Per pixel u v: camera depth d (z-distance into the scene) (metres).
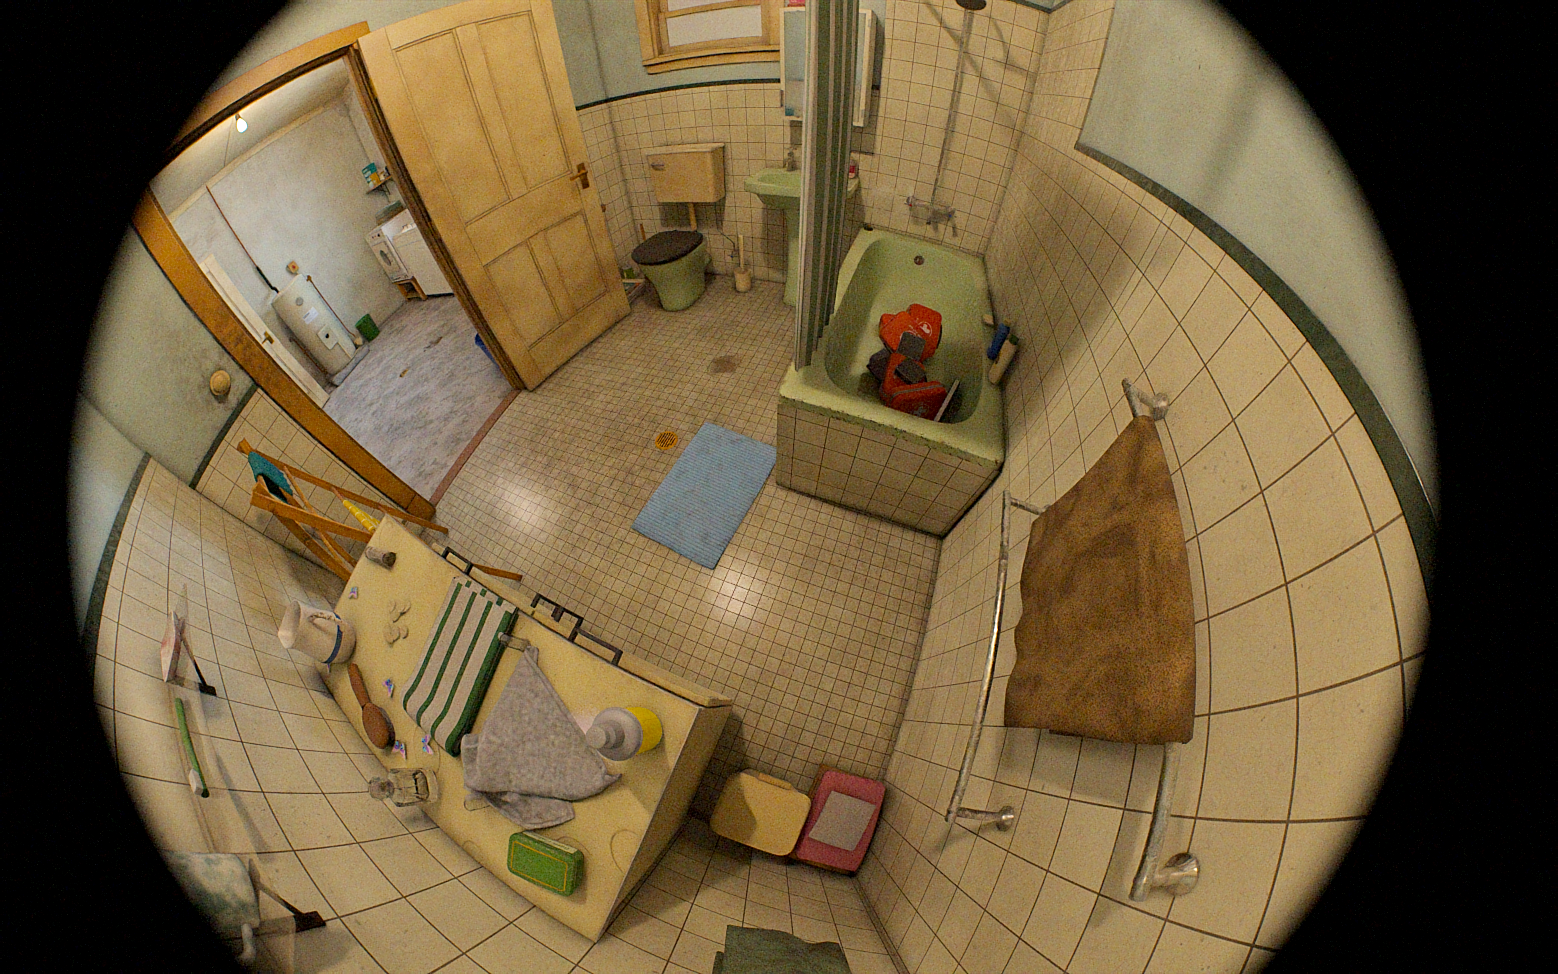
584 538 1.504
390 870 0.214
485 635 0.512
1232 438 0.224
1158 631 0.240
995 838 0.415
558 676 0.505
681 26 1.011
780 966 0.284
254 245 1.064
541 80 0.880
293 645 0.361
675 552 1.461
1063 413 0.692
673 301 2.179
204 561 0.309
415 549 0.615
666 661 1.262
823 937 0.471
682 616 1.340
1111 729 0.251
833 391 1.135
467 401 1.998
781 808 0.785
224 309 0.357
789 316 2.172
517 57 0.716
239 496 0.592
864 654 1.246
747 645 1.283
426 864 0.271
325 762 0.290
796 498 1.555
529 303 1.648
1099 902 0.170
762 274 2.375
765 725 1.148
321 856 0.146
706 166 1.630
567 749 0.447
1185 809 0.148
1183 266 0.285
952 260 1.696
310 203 1.416
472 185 1.019
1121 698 0.256
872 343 1.841
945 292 1.843
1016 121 0.963
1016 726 0.429
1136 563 0.304
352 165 1.599
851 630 1.290
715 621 1.328
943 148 1.226
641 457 1.689
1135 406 0.361
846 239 1.943
